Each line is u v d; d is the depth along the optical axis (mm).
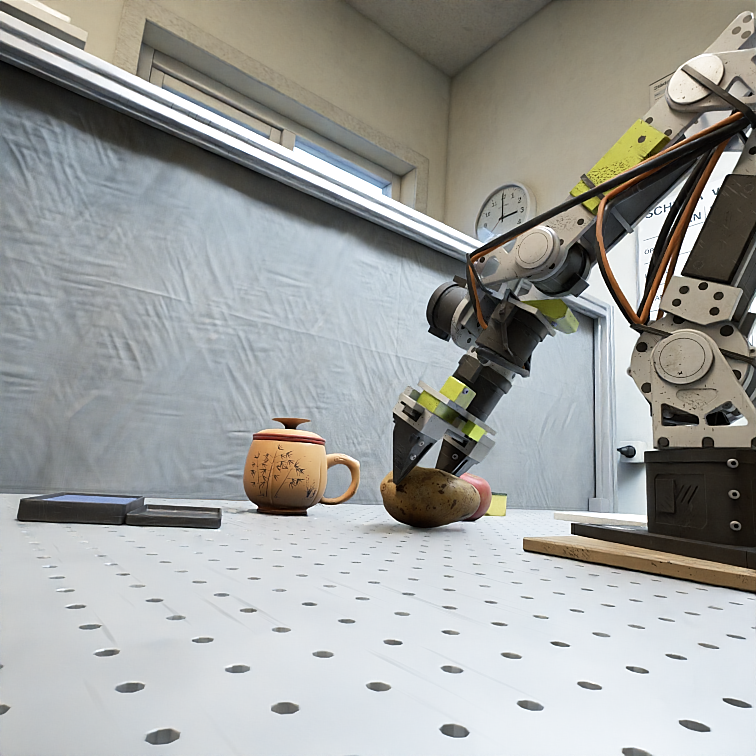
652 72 1773
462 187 2447
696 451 381
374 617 187
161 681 120
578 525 464
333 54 2201
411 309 1070
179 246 786
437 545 412
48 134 697
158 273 763
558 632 185
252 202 876
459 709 116
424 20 2339
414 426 494
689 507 383
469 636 172
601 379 1458
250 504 733
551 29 2173
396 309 1048
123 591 199
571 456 1361
